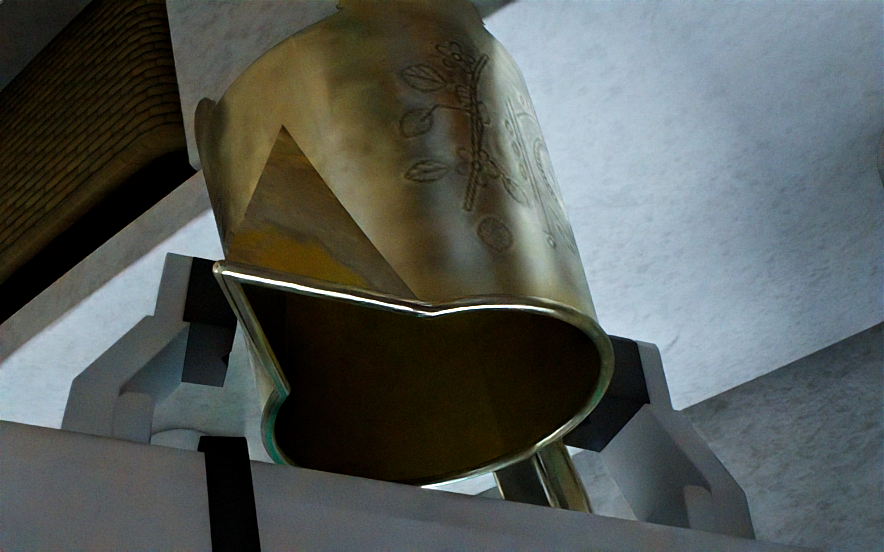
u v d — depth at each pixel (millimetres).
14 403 400
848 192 317
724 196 315
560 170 295
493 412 174
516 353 174
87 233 738
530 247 128
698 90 262
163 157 690
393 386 187
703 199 316
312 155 140
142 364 139
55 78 541
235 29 315
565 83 257
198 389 409
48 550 111
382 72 141
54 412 413
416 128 135
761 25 237
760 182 308
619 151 288
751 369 461
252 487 118
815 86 261
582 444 163
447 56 143
